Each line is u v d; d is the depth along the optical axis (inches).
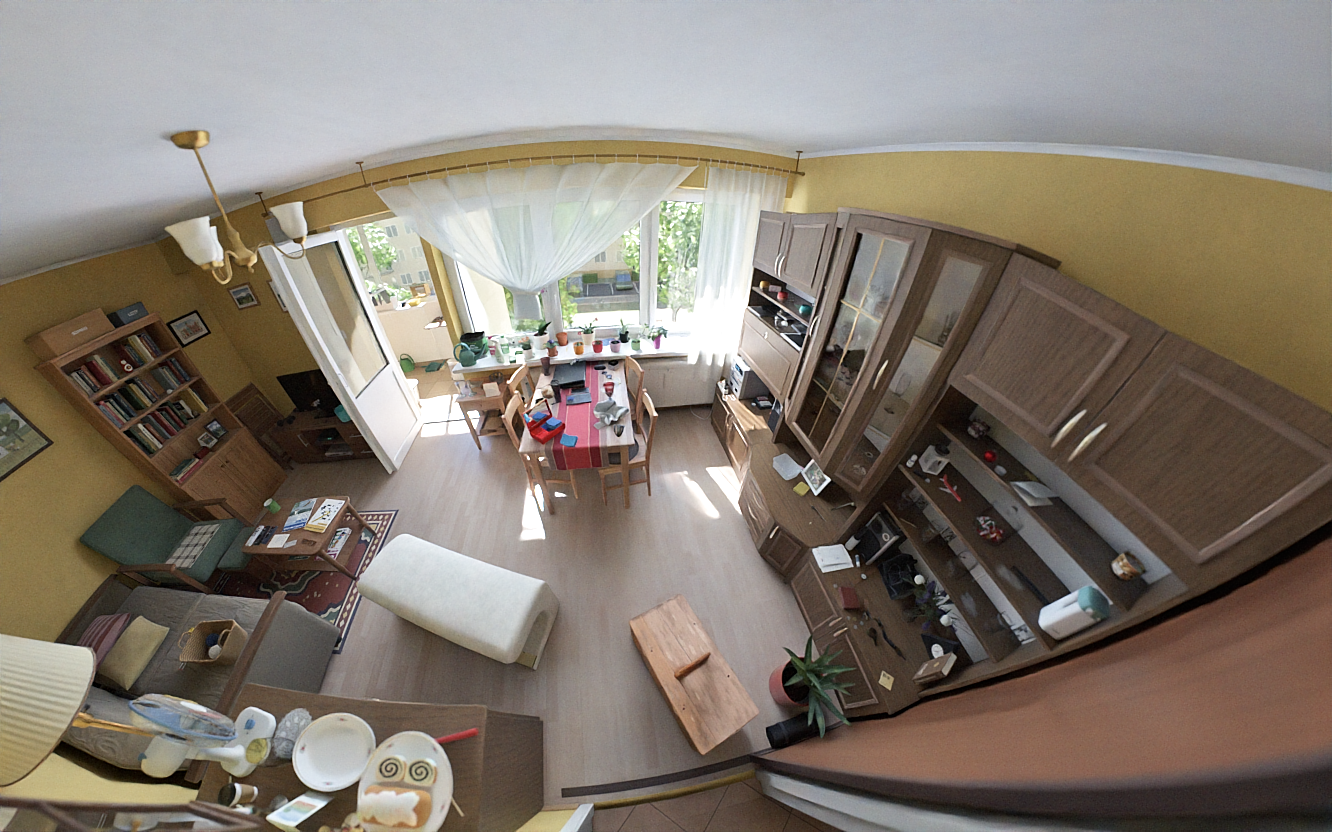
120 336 38.65
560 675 58.36
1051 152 21.99
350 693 48.28
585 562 80.72
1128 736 6.34
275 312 77.82
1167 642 9.56
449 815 21.36
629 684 57.60
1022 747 11.63
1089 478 18.80
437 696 51.74
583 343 105.02
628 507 94.71
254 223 56.74
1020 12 8.31
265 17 8.82
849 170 58.18
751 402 106.43
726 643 64.34
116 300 39.46
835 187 63.97
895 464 46.39
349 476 99.49
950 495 39.97
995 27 10.34
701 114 47.05
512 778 32.20
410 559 59.36
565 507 94.89
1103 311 16.49
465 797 23.05
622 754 46.94
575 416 83.31
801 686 53.18
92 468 34.71
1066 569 26.10
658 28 20.05
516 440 81.41
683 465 109.90
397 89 25.38
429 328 142.71
